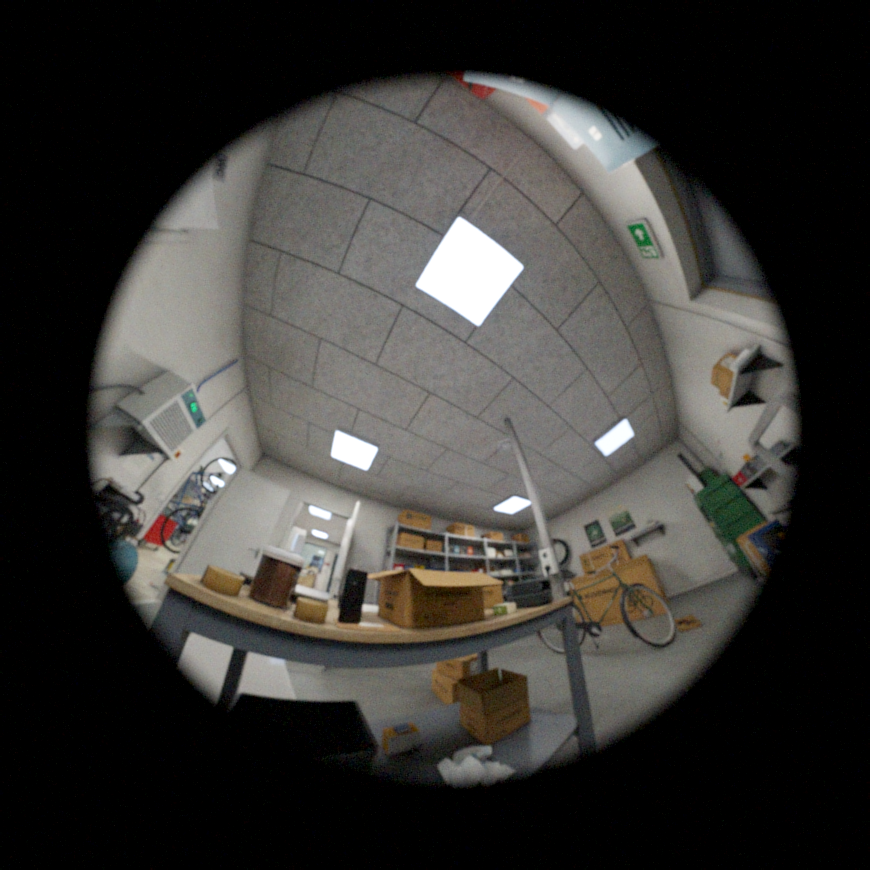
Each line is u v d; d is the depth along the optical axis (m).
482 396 1.833
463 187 0.672
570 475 2.904
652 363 1.402
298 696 0.431
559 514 4.180
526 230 0.843
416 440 2.267
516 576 3.776
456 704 0.494
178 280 0.389
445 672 0.866
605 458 2.603
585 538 3.289
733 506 0.867
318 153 0.408
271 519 1.860
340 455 2.395
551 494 3.372
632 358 1.408
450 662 0.909
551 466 2.682
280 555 0.360
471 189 0.680
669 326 0.964
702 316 0.563
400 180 0.630
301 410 1.929
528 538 4.256
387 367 1.616
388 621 0.457
